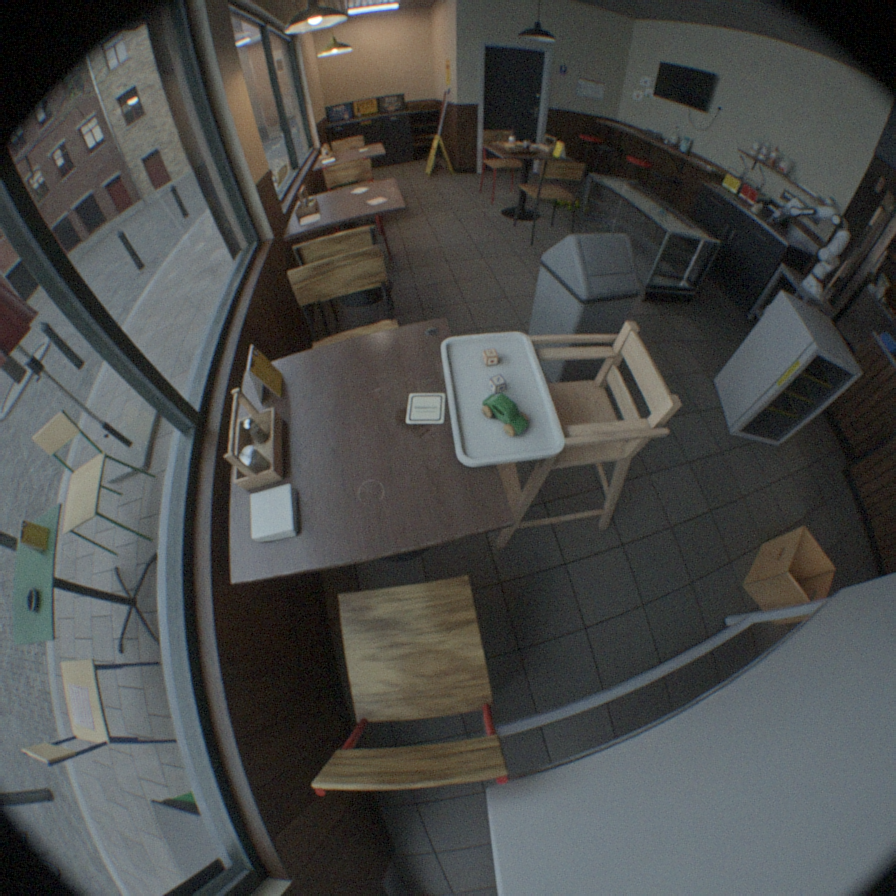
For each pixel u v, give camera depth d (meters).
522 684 1.232
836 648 0.409
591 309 1.332
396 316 2.092
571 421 1.051
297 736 0.745
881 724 0.138
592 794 0.405
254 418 0.810
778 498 1.565
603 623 1.331
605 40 1.544
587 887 0.183
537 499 1.567
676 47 1.120
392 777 0.470
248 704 0.609
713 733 0.431
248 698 0.620
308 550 0.711
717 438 1.728
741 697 0.504
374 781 0.454
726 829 0.181
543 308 1.585
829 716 0.248
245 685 0.632
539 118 2.844
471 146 3.153
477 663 0.863
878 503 1.279
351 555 0.710
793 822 0.121
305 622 1.107
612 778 0.437
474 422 0.833
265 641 0.804
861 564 1.342
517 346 0.944
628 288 1.276
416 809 0.981
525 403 0.858
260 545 0.712
